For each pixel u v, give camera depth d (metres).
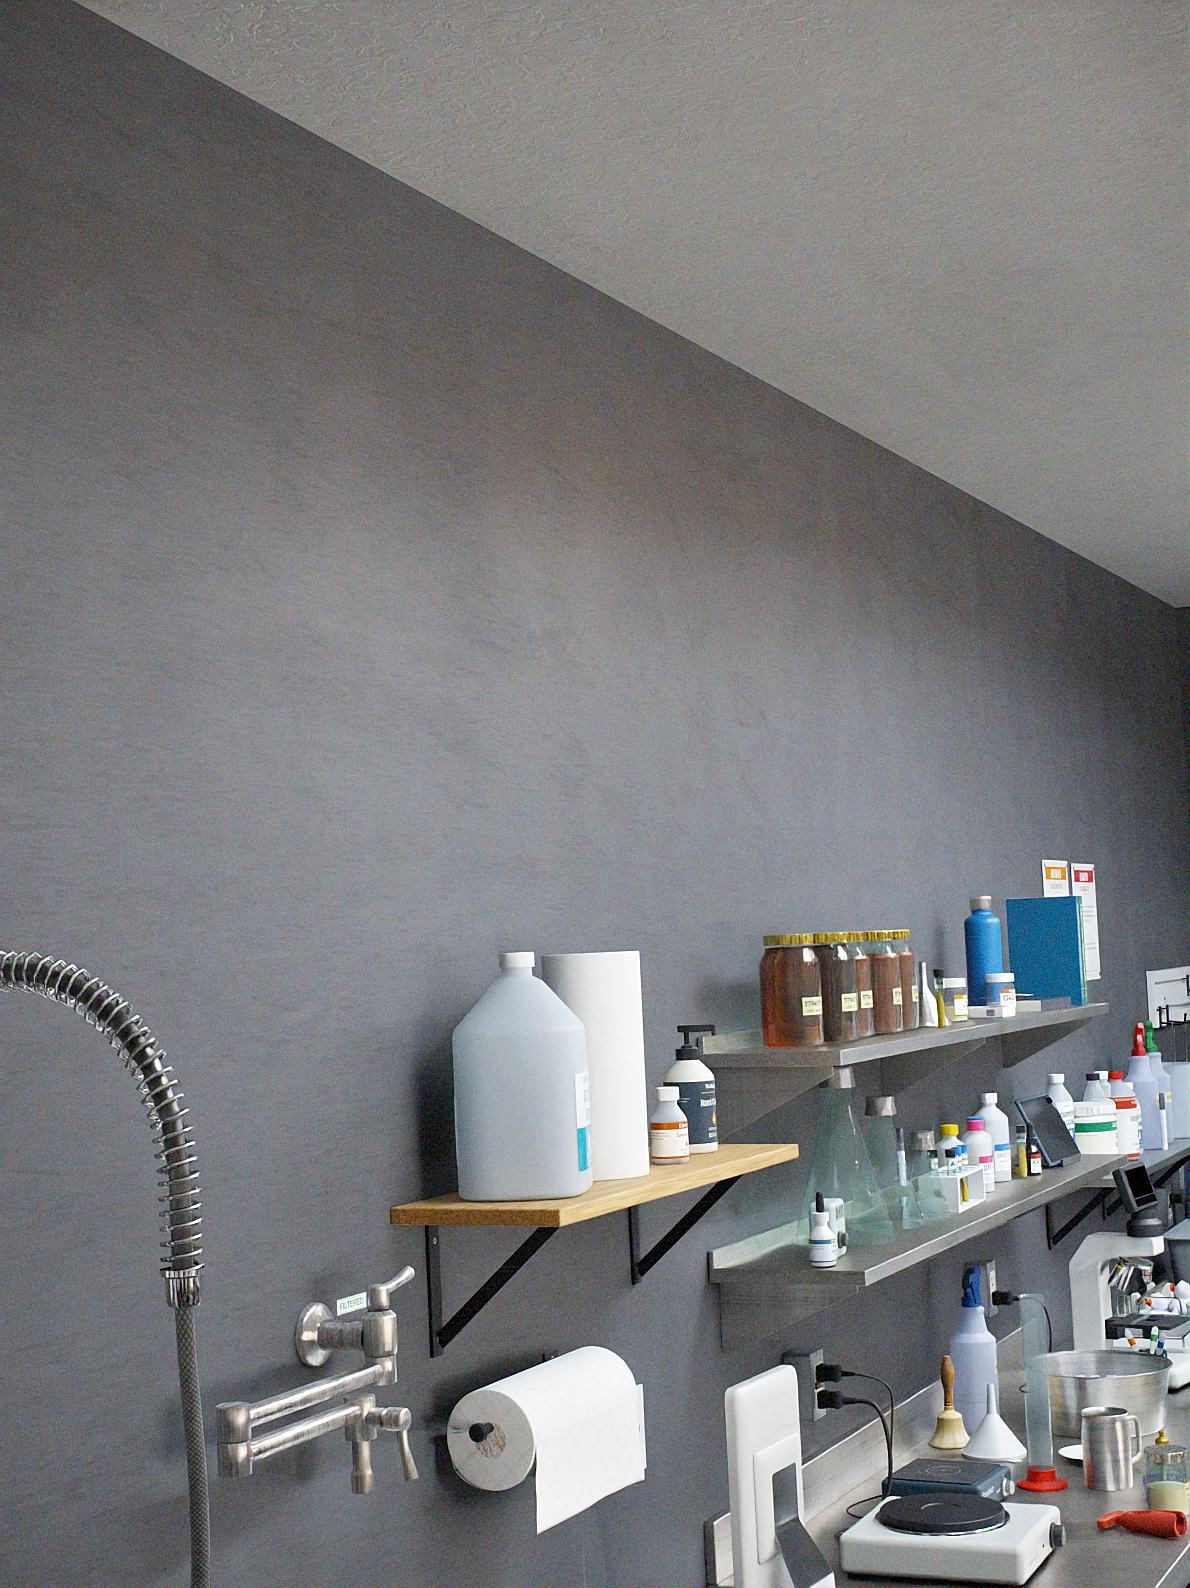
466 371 2.922
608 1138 2.803
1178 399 4.169
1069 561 5.761
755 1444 2.863
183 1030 2.283
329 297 2.632
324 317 2.619
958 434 4.377
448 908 2.783
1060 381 3.989
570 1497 2.670
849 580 4.218
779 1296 3.400
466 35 2.367
